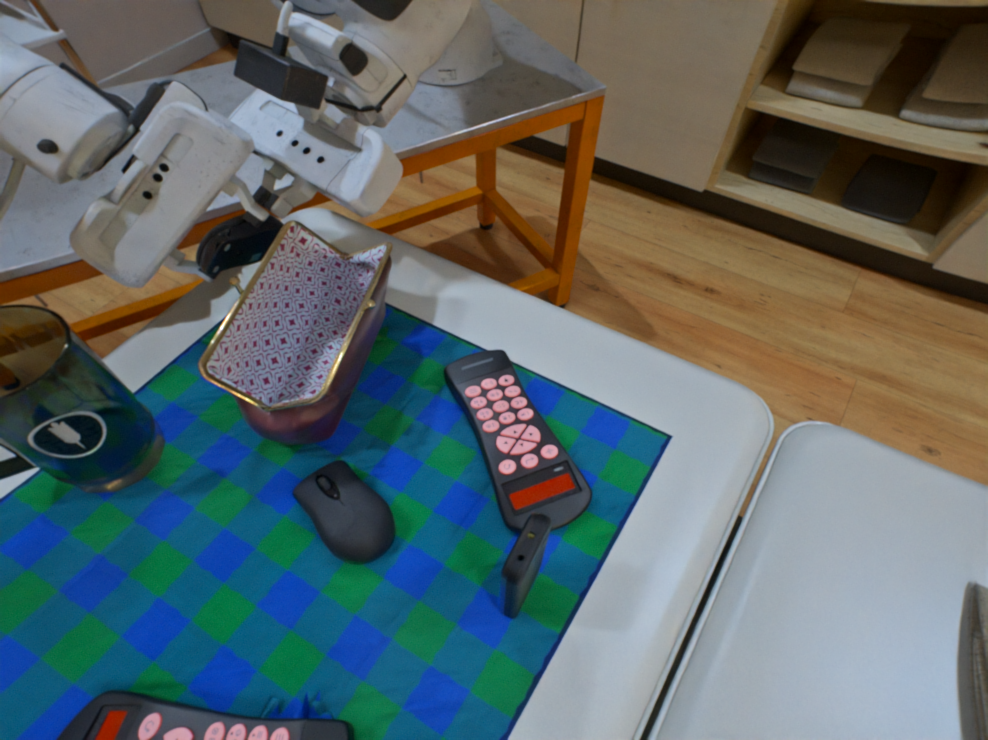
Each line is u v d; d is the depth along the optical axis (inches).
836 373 54.36
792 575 20.10
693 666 19.04
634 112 60.16
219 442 22.84
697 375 24.88
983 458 49.51
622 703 18.01
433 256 29.23
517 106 38.39
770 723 17.62
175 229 22.90
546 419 23.42
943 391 53.25
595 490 21.73
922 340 56.56
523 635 18.92
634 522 21.10
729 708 17.89
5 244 30.95
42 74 19.94
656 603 19.62
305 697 17.69
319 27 21.41
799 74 54.28
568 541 20.65
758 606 19.57
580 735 17.47
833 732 17.54
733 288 60.39
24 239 31.18
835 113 53.47
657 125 59.92
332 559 20.27
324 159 23.49
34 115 19.71
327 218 30.47
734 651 18.81
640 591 19.80
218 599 19.52
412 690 18.01
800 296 59.77
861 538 20.78
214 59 85.90
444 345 25.56
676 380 24.66
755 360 55.20
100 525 20.97
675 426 23.34
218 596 19.57
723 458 22.65
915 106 51.82
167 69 82.59
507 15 45.46
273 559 20.27
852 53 51.72
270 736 16.38
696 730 17.64
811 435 23.45
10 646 18.87
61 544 20.60
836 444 23.01
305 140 23.96
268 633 18.93
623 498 21.57
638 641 18.96
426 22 23.55
